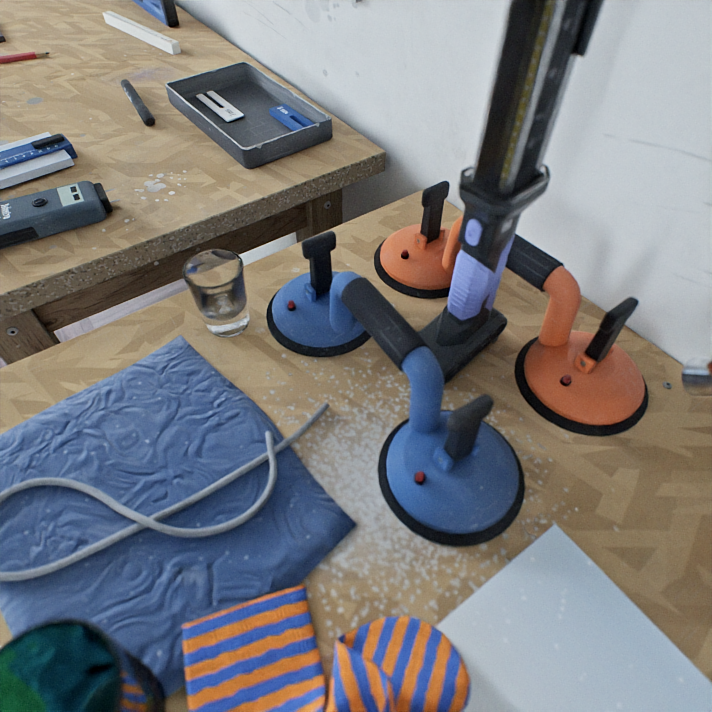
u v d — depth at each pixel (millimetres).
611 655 323
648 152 417
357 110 721
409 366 362
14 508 382
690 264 430
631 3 379
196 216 587
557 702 307
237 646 322
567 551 364
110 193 616
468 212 365
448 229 567
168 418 433
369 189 789
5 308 514
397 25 583
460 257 394
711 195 393
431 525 366
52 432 424
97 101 770
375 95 673
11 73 830
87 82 812
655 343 493
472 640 328
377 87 662
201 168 653
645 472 405
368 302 392
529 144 314
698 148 386
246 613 334
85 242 556
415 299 530
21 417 436
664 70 381
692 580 354
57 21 981
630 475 404
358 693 290
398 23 581
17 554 361
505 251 388
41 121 729
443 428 397
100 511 381
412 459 383
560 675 316
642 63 391
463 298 417
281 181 635
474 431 347
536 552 364
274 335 493
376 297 395
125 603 340
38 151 640
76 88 798
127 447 415
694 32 356
